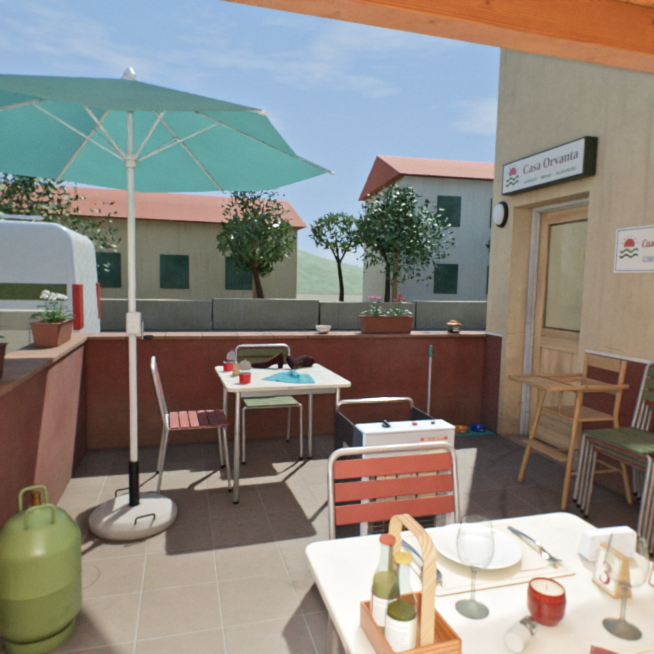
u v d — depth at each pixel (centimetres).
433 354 493.6
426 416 253.2
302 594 231.2
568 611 104.5
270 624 210.5
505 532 136.4
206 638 201.5
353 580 113.6
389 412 486.6
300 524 297.4
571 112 395.2
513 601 107.4
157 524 282.0
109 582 236.8
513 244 467.5
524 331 479.3
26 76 208.1
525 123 447.9
